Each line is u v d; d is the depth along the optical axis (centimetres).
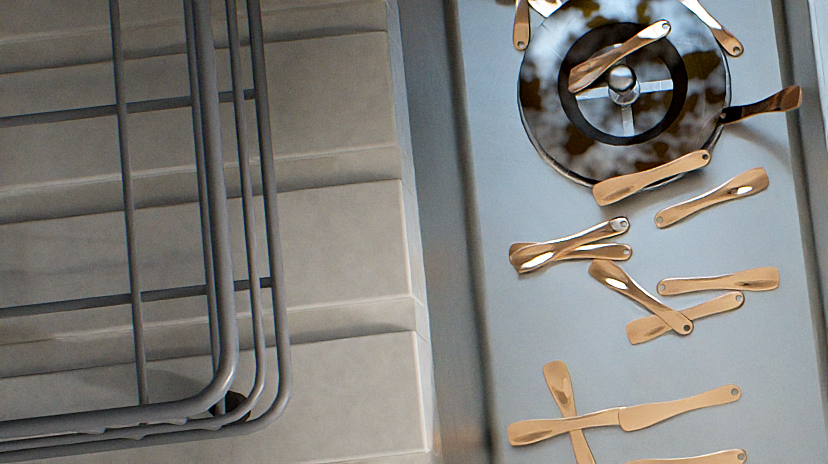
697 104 94.5
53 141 77.9
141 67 78.3
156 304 76.9
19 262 77.1
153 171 77.7
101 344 77.2
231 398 74.3
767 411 93.5
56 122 78.0
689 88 94.6
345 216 77.4
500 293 94.3
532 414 93.4
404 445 76.1
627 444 93.2
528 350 93.9
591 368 93.8
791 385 93.7
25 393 76.4
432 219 84.9
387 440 76.1
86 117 76.0
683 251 94.6
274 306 74.5
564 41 95.0
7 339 76.7
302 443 76.1
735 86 95.9
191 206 77.5
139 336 74.3
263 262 77.2
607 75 93.6
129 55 79.0
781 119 95.6
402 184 77.9
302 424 76.2
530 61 94.8
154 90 78.2
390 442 76.1
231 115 78.0
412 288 77.3
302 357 76.6
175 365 76.5
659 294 94.2
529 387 93.6
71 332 76.8
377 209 77.5
